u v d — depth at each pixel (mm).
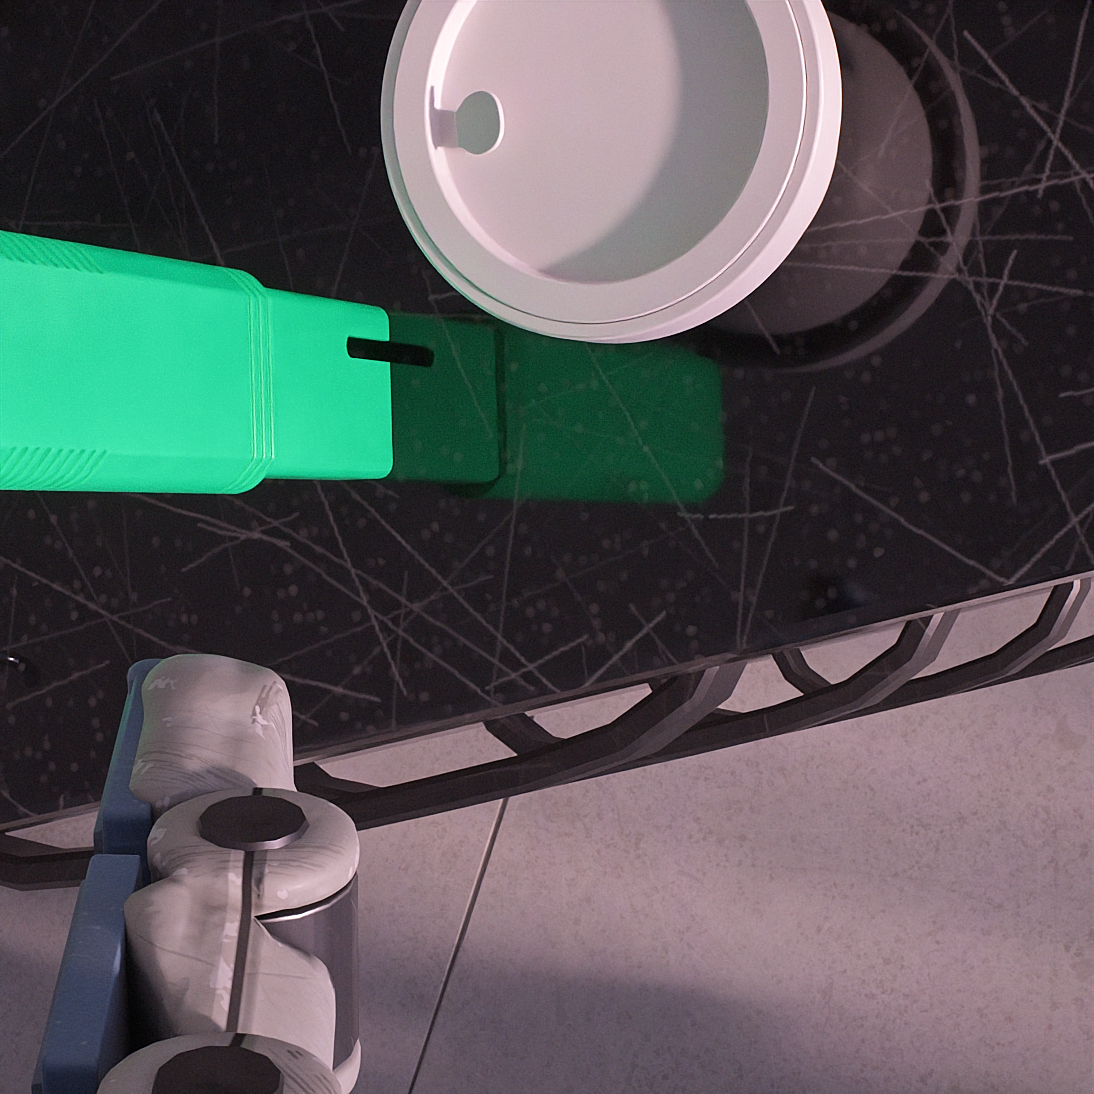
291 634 406
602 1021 1326
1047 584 366
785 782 1277
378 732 401
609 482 381
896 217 360
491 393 389
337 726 403
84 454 321
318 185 402
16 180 427
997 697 1227
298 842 189
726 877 1293
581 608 384
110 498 421
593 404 382
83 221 421
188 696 211
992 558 355
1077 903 1212
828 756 1267
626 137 338
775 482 370
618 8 338
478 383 390
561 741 491
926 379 359
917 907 1248
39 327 312
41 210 425
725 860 1293
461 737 1358
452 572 393
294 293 373
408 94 349
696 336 374
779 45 325
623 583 381
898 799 1251
